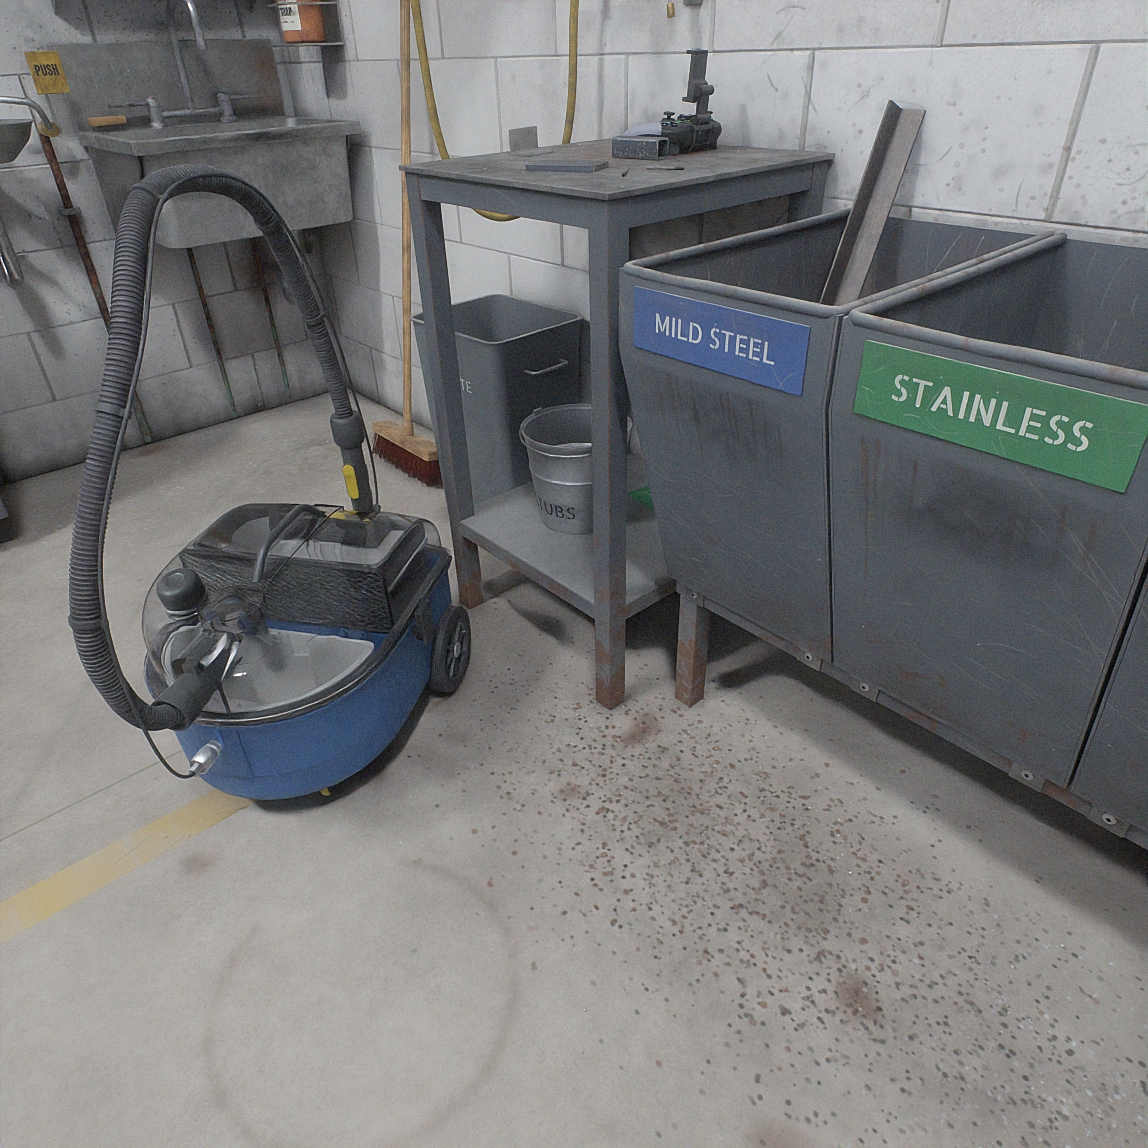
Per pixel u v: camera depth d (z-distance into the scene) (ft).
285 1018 3.431
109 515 7.282
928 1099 3.089
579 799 4.369
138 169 6.431
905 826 4.150
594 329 3.719
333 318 9.403
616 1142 3.003
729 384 3.140
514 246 6.435
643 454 3.909
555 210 3.619
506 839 4.165
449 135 6.513
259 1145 3.034
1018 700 3.042
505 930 3.737
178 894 3.957
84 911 3.895
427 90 4.892
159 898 3.942
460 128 6.377
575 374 6.210
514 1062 3.251
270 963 3.641
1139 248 3.340
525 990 3.497
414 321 6.098
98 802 4.466
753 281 3.932
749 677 5.153
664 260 3.436
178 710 3.495
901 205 4.055
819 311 2.712
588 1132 3.034
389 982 3.548
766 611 3.967
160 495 7.581
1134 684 2.599
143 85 7.301
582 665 5.308
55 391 7.846
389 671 4.221
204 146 6.500
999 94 3.551
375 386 9.244
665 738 4.729
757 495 3.445
